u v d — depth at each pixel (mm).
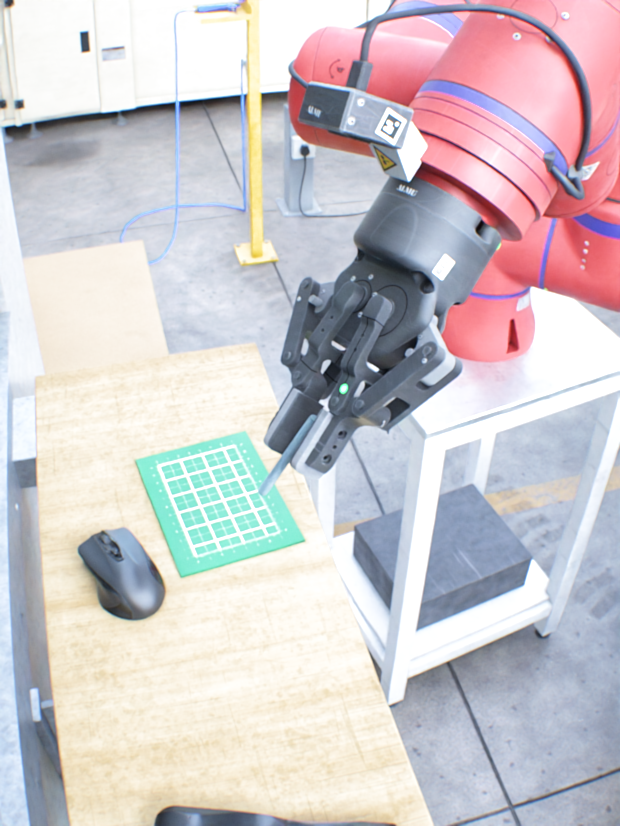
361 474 2383
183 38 4109
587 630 1975
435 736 1764
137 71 4156
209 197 3649
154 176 3818
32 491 1173
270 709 736
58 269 2501
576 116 460
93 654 773
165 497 930
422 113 467
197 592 836
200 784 675
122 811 649
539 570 1947
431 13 429
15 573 874
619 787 1640
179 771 683
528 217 478
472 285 489
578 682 1861
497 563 1820
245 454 984
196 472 960
